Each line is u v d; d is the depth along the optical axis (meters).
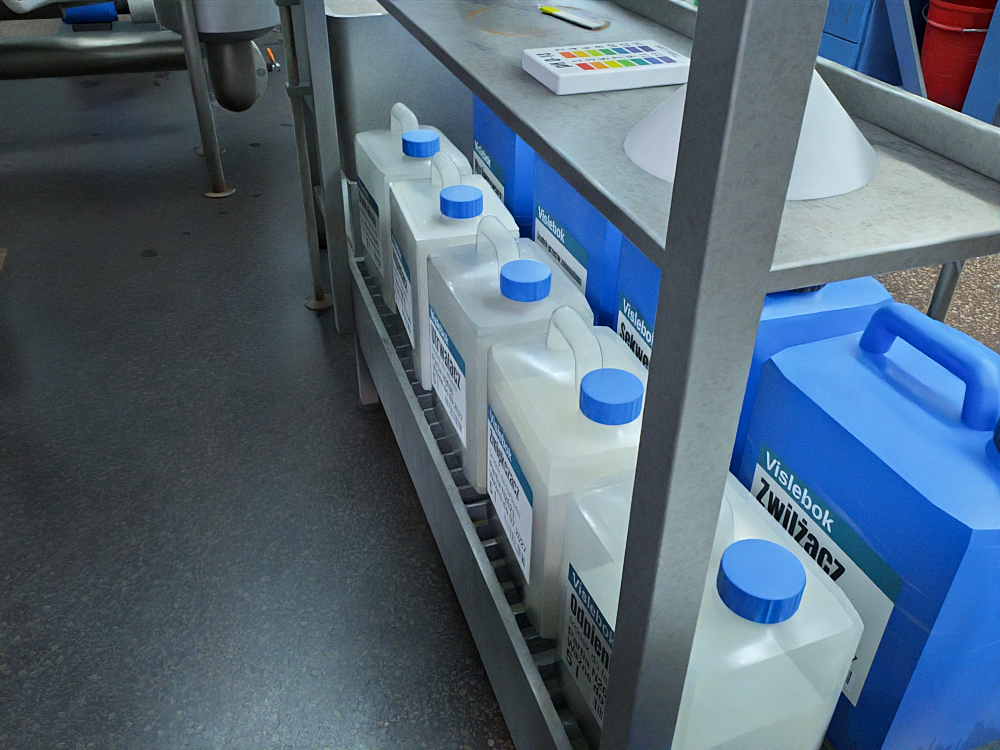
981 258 2.150
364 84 1.394
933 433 0.617
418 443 1.103
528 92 0.501
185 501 1.388
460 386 0.921
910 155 0.422
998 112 0.905
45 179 2.479
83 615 1.199
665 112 0.410
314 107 1.276
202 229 2.226
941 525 0.558
